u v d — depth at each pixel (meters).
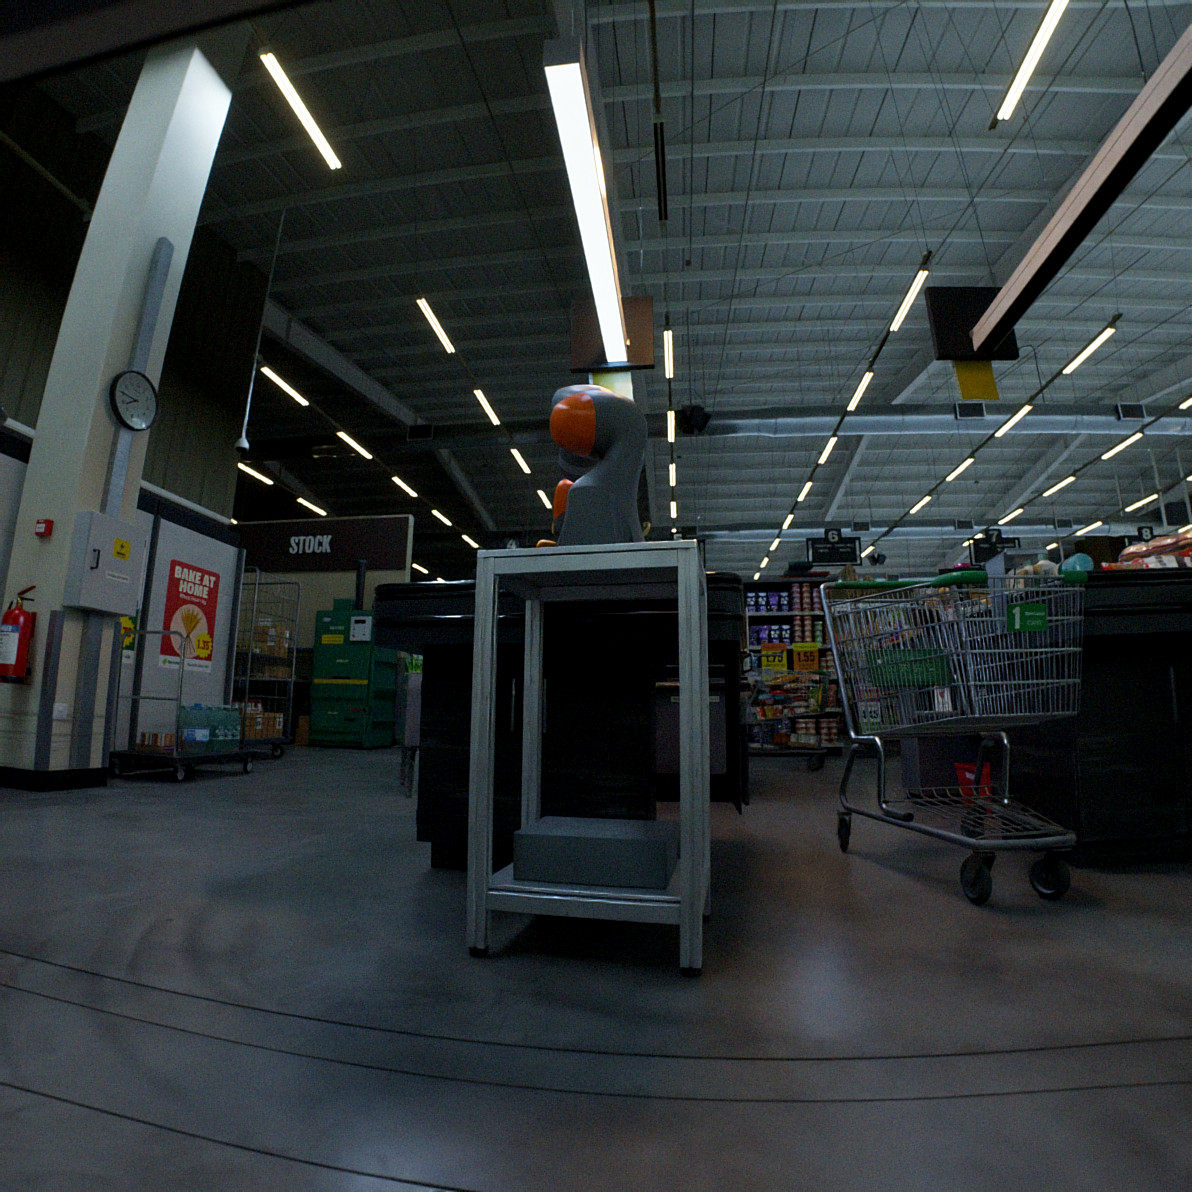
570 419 1.532
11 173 5.573
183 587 4.695
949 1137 0.631
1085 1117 0.632
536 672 1.690
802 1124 0.687
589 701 1.989
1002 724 1.742
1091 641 1.788
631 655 1.999
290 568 9.005
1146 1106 0.636
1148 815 1.694
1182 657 1.763
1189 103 1.708
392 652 8.399
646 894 1.233
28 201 5.800
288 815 2.841
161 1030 0.845
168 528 4.542
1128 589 1.617
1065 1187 0.530
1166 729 1.732
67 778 3.056
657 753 3.627
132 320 3.527
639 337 3.543
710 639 1.689
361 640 7.909
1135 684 1.772
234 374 9.466
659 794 3.639
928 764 3.202
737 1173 0.604
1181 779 1.698
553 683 2.014
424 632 1.862
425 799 1.996
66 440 3.259
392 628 1.886
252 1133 0.637
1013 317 2.969
